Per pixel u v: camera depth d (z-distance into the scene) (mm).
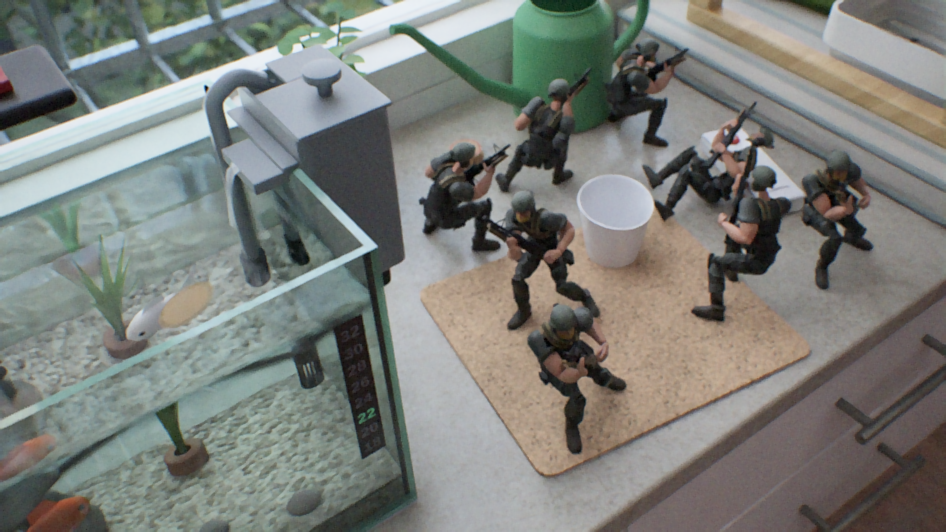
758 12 1052
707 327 747
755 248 719
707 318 754
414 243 847
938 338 915
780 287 783
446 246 842
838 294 773
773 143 850
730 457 743
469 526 625
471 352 738
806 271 796
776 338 735
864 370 829
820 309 761
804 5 1047
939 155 836
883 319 750
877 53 900
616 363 723
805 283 785
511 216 720
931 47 963
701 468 675
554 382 647
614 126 973
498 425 688
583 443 667
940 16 962
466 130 980
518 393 705
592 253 802
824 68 917
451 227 795
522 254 745
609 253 788
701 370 714
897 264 797
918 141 854
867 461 1008
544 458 659
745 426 682
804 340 732
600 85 942
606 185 807
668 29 1034
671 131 962
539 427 680
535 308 772
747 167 732
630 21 1059
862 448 967
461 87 1018
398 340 757
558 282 733
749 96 954
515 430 679
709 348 730
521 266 731
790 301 770
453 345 745
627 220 822
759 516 878
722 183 854
